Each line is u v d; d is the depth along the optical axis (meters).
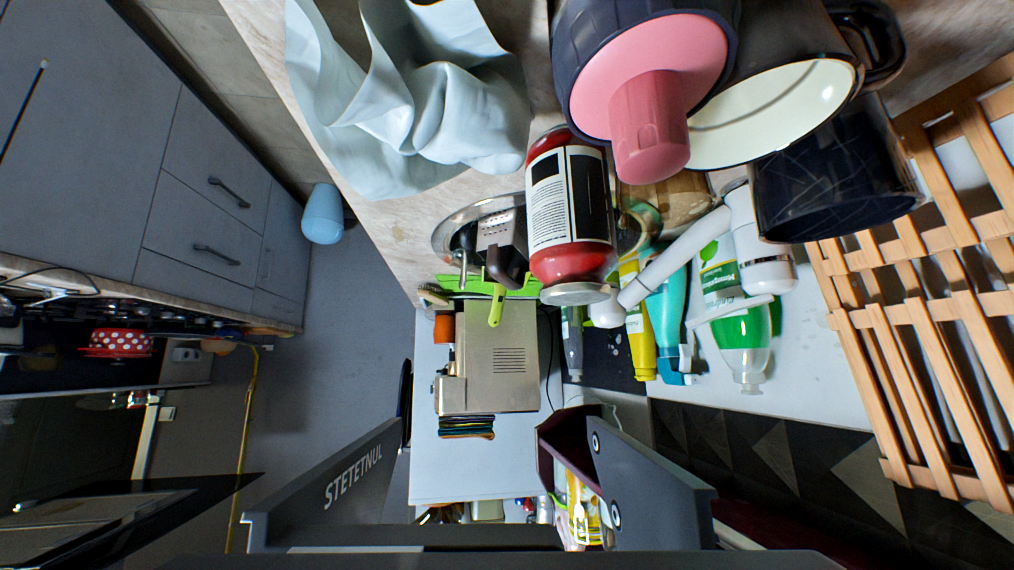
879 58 0.171
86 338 1.295
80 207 0.845
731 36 0.104
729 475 0.509
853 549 0.335
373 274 2.233
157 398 1.881
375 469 0.102
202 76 1.246
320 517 0.070
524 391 0.943
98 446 2.351
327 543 0.054
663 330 0.588
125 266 0.963
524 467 1.172
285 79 0.247
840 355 0.360
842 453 0.359
